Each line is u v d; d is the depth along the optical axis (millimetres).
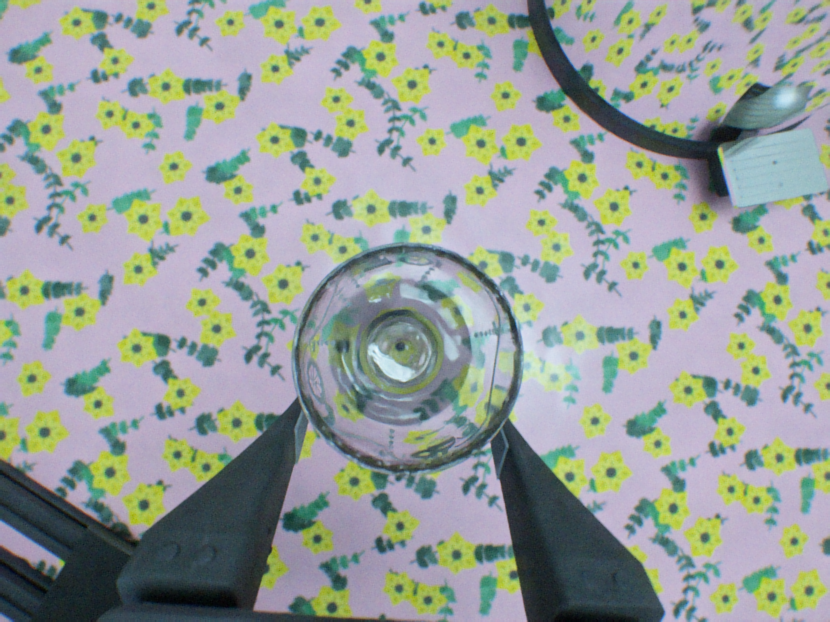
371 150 306
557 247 307
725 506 298
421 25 315
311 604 279
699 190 316
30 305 285
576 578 104
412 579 284
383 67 311
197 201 297
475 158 309
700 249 312
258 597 278
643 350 304
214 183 298
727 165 282
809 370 309
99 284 289
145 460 281
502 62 316
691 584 292
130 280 290
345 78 309
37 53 299
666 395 302
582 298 305
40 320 285
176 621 83
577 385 299
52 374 282
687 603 291
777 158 284
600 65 278
